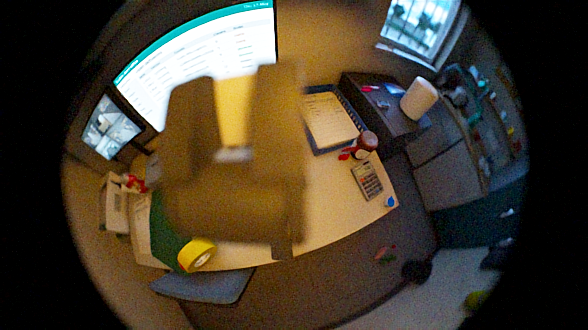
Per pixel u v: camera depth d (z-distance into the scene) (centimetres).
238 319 65.6
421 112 42.0
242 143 10.3
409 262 85.5
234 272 34.4
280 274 91.7
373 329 39.6
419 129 47.3
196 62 24.2
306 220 6.1
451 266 44.1
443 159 80.0
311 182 48.3
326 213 44.3
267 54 31.5
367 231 107.2
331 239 40.8
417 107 41.4
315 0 22.9
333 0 22.8
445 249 73.8
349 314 71.2
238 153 51.8
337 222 43.1
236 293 23.0
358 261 96.1
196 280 26.5
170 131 5.6
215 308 67.7
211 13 13.7
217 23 17.1
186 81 5.6
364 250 100.1
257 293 82.3
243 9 16.2
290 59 6.1
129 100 17.7
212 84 7.4
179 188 6.1
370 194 45.5
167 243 34.4
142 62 12.7
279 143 5.9
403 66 57.5
